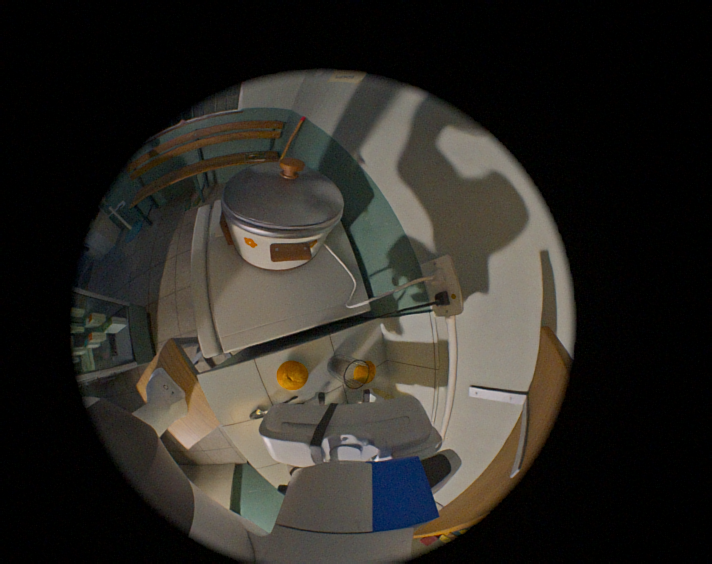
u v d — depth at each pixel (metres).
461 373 0.196
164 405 0.193
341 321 0.683
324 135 0.244
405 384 0.361
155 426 0.114
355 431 0.094
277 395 0.291
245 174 0.121
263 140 0.503
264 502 0.375
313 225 0.175
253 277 0.290
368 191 0.278
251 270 0.289
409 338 0.324
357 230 0.392
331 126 0.184
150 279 0.588
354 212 0.368
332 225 0.202
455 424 0.192
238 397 0.255
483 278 0.126
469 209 0.095
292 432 0.112
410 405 0.122
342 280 0.379
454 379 0.202
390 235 0.292
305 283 0.338
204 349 0.238
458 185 0.084
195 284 0.235
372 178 0.240
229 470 0.620
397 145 0.115
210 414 0.332
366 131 0.131
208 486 0.339
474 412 0.147
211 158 0.414
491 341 0.128
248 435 0.248
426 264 0.215
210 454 0.663
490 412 0.106
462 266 0.160
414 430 0.084
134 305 0.386
